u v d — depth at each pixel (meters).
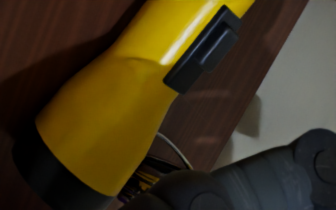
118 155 0.238
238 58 0.321
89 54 0.254
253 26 0.311
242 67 0.328
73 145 0.235
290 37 0.354
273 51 0.337
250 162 0.187
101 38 0.253
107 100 0.235
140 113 0.237
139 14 0.241
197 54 0.234
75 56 0.250
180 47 0.233
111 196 0.248
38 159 0.238
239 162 0.188
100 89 0.236
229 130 0.361
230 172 0.183
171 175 0.183
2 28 0.220
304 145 0.193
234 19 0.236
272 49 0.335
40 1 0.223
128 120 0.236
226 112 0.347
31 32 0.229
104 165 0.237
